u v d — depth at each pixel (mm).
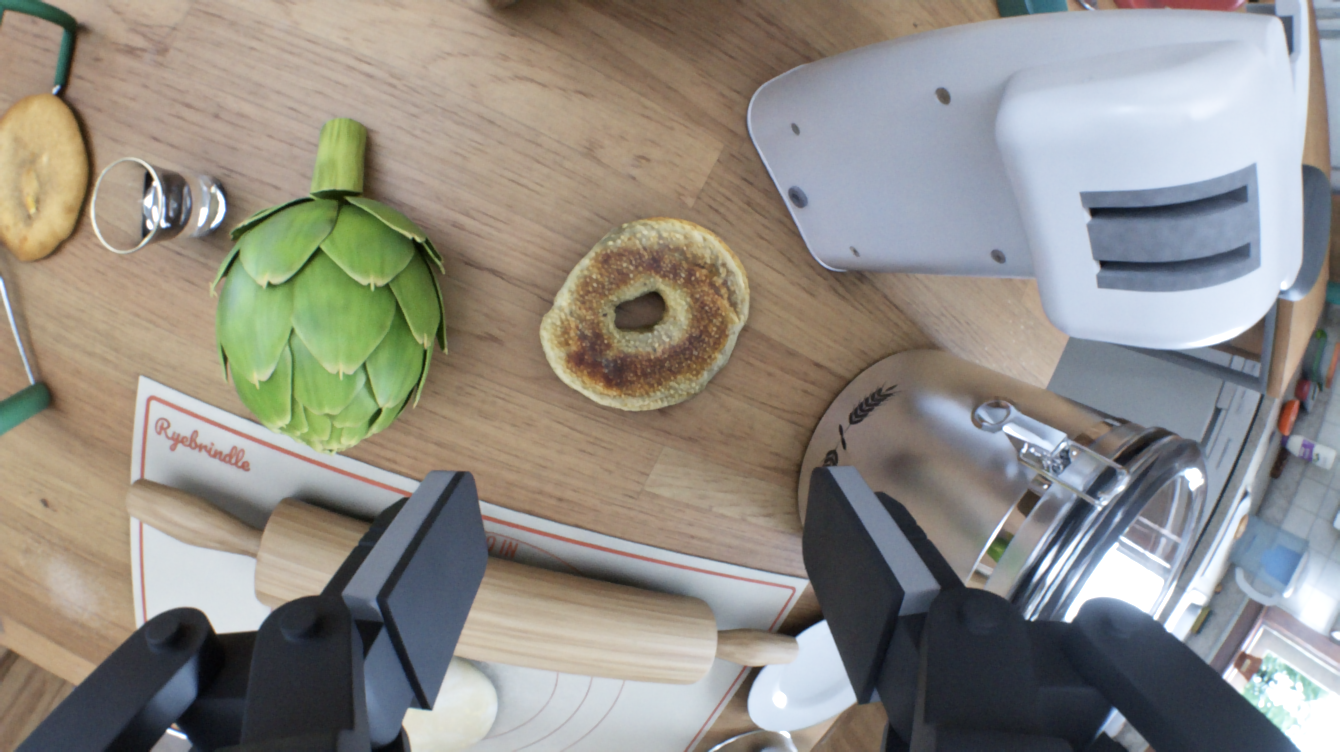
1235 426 978
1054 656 50
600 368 260
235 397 221
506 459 283
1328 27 599
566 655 262
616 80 240
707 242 252
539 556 306
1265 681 948
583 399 287
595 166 251
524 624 252
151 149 166
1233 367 1018
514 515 292
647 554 330
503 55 218
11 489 167
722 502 339
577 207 255
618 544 321
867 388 322
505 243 249
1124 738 1272
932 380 296
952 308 356
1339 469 936
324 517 227
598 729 370
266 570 195
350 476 253
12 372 156
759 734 433
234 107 179
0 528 166
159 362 199
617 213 262
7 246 132
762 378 320
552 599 267
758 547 362
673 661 289
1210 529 962
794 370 326
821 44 266
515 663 257
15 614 177
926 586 59
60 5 110
